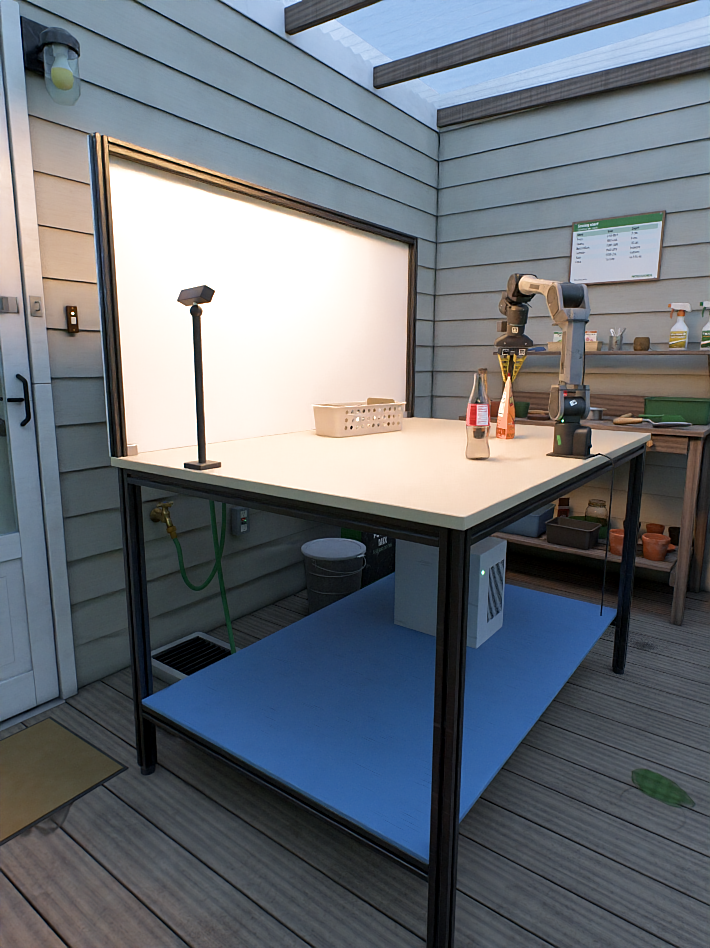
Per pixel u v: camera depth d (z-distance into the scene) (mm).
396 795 1258
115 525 2141
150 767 1660
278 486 1174
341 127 2846
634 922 1229
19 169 1727
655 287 2962
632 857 1391
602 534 3042
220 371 1763
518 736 1458
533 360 3378
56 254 1871
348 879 1328
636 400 3045
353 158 2944
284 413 2002
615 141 2975
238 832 1459
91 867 1356
